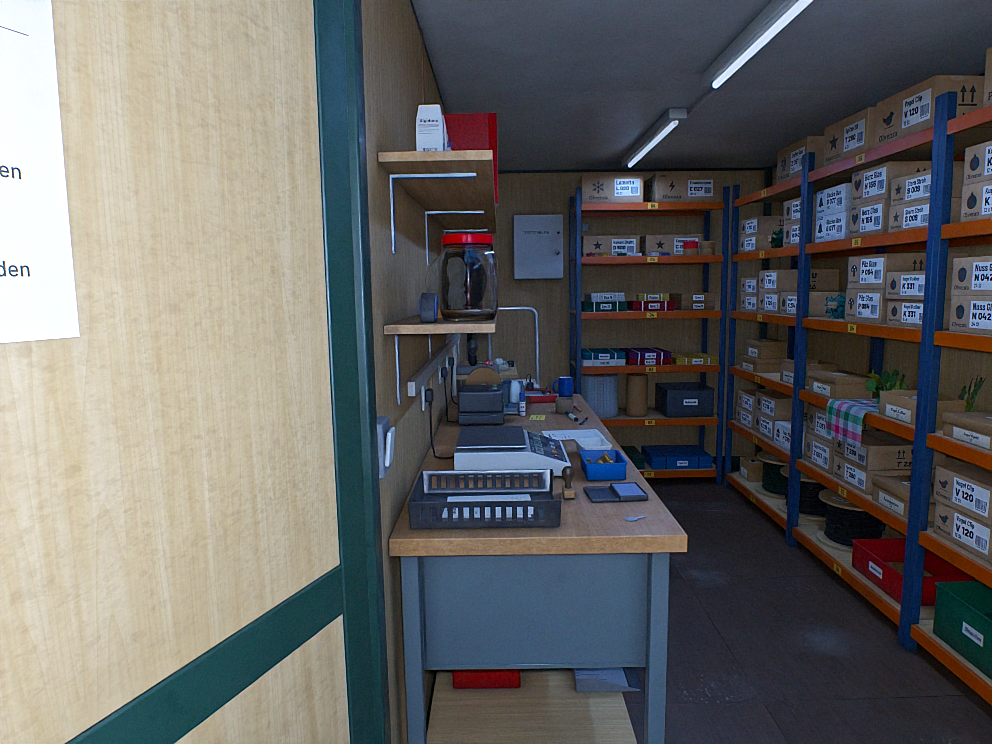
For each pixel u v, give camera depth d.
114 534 0.559
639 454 4.759
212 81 0.641
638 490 1.666
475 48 2.336
